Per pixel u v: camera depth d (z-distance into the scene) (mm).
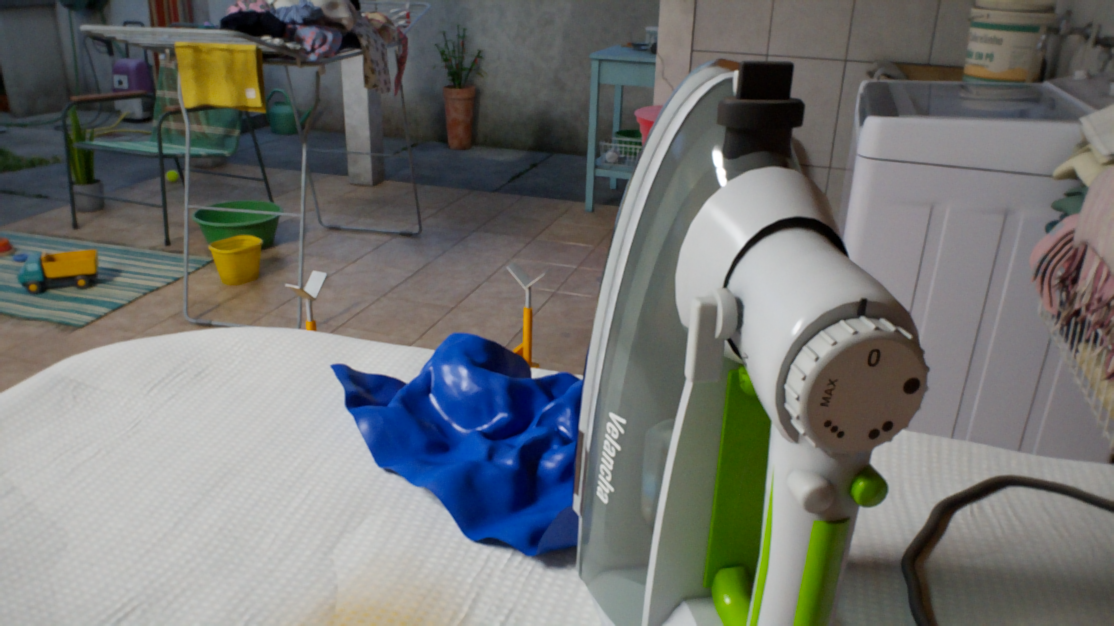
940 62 3377
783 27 3510
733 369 340
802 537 289
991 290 1672
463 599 440
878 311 264
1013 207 1602
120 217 4039
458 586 449
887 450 580
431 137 5843
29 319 2907
